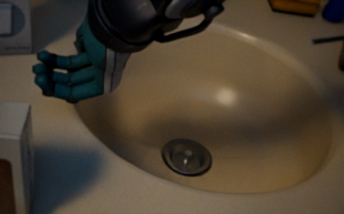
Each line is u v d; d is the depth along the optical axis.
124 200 0.445
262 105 0.815
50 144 0.489
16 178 0.352
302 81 0.734
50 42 0.656
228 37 0.807
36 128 0.505
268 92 0.802
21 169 0.346
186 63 0.844
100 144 0.504
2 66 0.588
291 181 0.684
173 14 0.295
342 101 0.666
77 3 0.772
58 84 0.456
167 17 0.319
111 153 0.495
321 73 0.724
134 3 0.313
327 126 0.651
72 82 0.472
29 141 0.363
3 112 0.344
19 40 0.601
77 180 0.455
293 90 0.754
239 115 0.833
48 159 0.471
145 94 0.829
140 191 0.458
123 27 0.320
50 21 0.706
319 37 0.833
